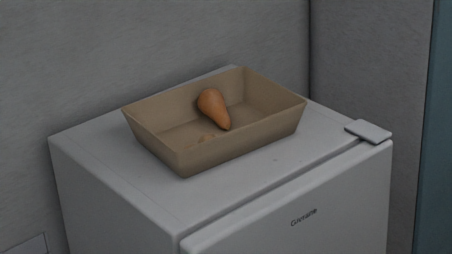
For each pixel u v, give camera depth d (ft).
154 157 5.682
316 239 5.528
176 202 5.151
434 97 6.815
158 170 5.520
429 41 6.559
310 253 5.543
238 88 6.334
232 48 7.170
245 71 6.306
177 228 4.894
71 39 6.001
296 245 5.392
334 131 5.863
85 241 6.204
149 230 5.095
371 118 7.480
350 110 7.684
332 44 7.547
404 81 6.956
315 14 7.589
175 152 5.170
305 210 5.310
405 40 6.771
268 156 5.600
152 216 5.026
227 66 7.022
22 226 6.346
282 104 5.948
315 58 7.826
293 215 5.240
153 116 5.945
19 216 6.290
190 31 6.762
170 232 4.866
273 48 7.532
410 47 6.753
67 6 5.872
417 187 7.325
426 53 6.632
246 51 7.304
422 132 7.019
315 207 5.375
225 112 5.956
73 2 5.894
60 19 5.874
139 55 6.492
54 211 6.506
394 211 7.699
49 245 6.588
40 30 5.796
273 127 5.636
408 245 7.714
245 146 5.576
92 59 6.197
